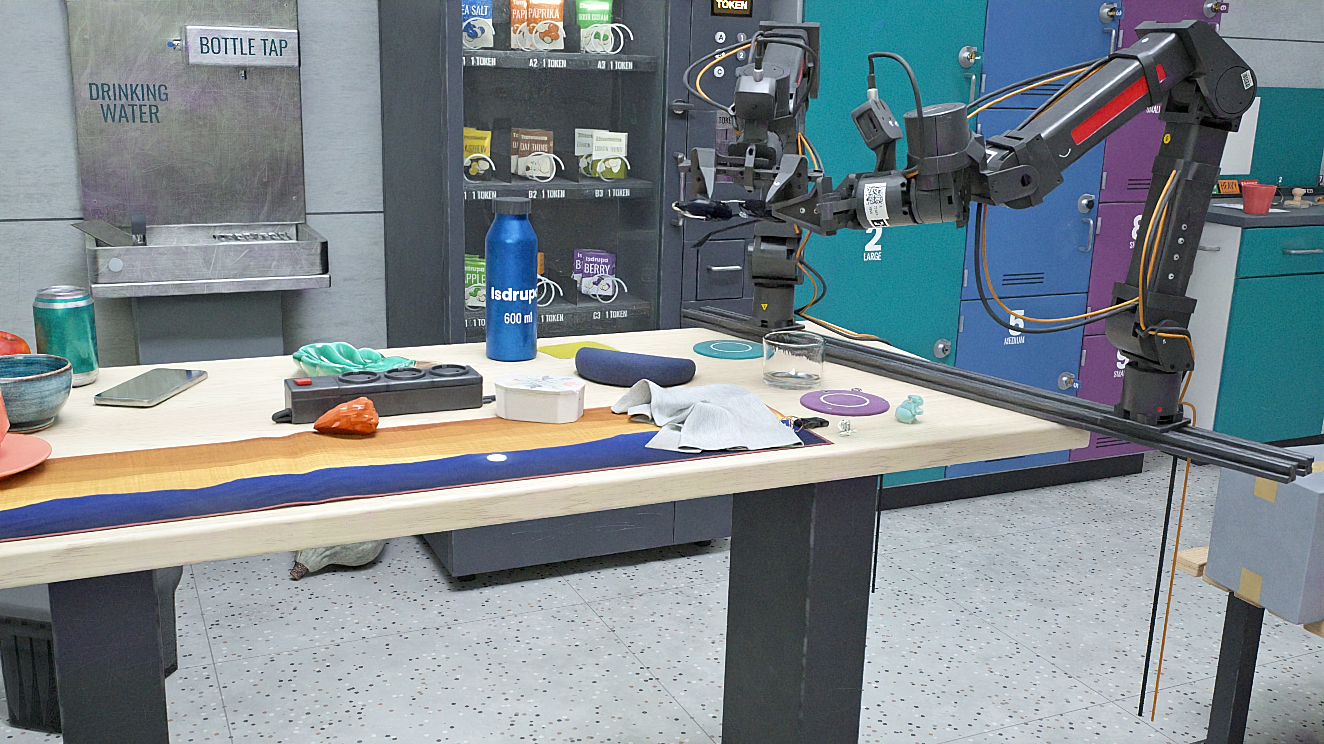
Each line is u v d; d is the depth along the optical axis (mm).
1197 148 1319
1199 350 4395
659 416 1411
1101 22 3721
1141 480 4286
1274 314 4340
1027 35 3619
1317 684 2881
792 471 1327
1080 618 3189
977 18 3532
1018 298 3838
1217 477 4344
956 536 3720
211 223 3354
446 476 1221
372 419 1326
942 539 3693
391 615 3081
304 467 1232
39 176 3201
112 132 3201
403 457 1273
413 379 1425
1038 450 1470
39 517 1083
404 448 1301
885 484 3789
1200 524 3884
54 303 1461
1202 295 4365
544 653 2911
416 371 1460
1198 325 4391
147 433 1330
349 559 3280
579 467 1261
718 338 1871
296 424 1378
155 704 1300
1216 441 1371
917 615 3176
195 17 3220
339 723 2581
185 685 2714
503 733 2563
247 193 3375
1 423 1167
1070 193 3826
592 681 2788
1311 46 4998
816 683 1671
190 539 1076
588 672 2828
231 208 3367
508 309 1667
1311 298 4401
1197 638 3097
